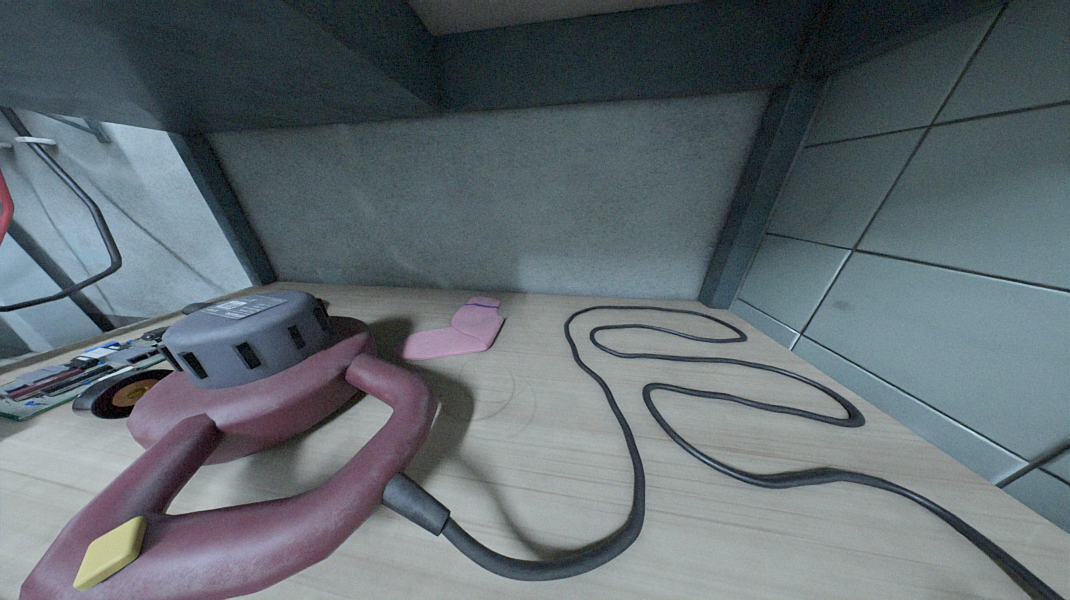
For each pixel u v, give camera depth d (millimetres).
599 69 279
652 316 357
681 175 337
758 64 257
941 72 198
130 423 156
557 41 275
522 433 188
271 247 508
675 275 400
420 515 112
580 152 344
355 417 204
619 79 280
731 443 177
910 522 134
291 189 442
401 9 229
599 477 158
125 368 259
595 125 328
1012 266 165
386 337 317
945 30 197
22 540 134
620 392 224
